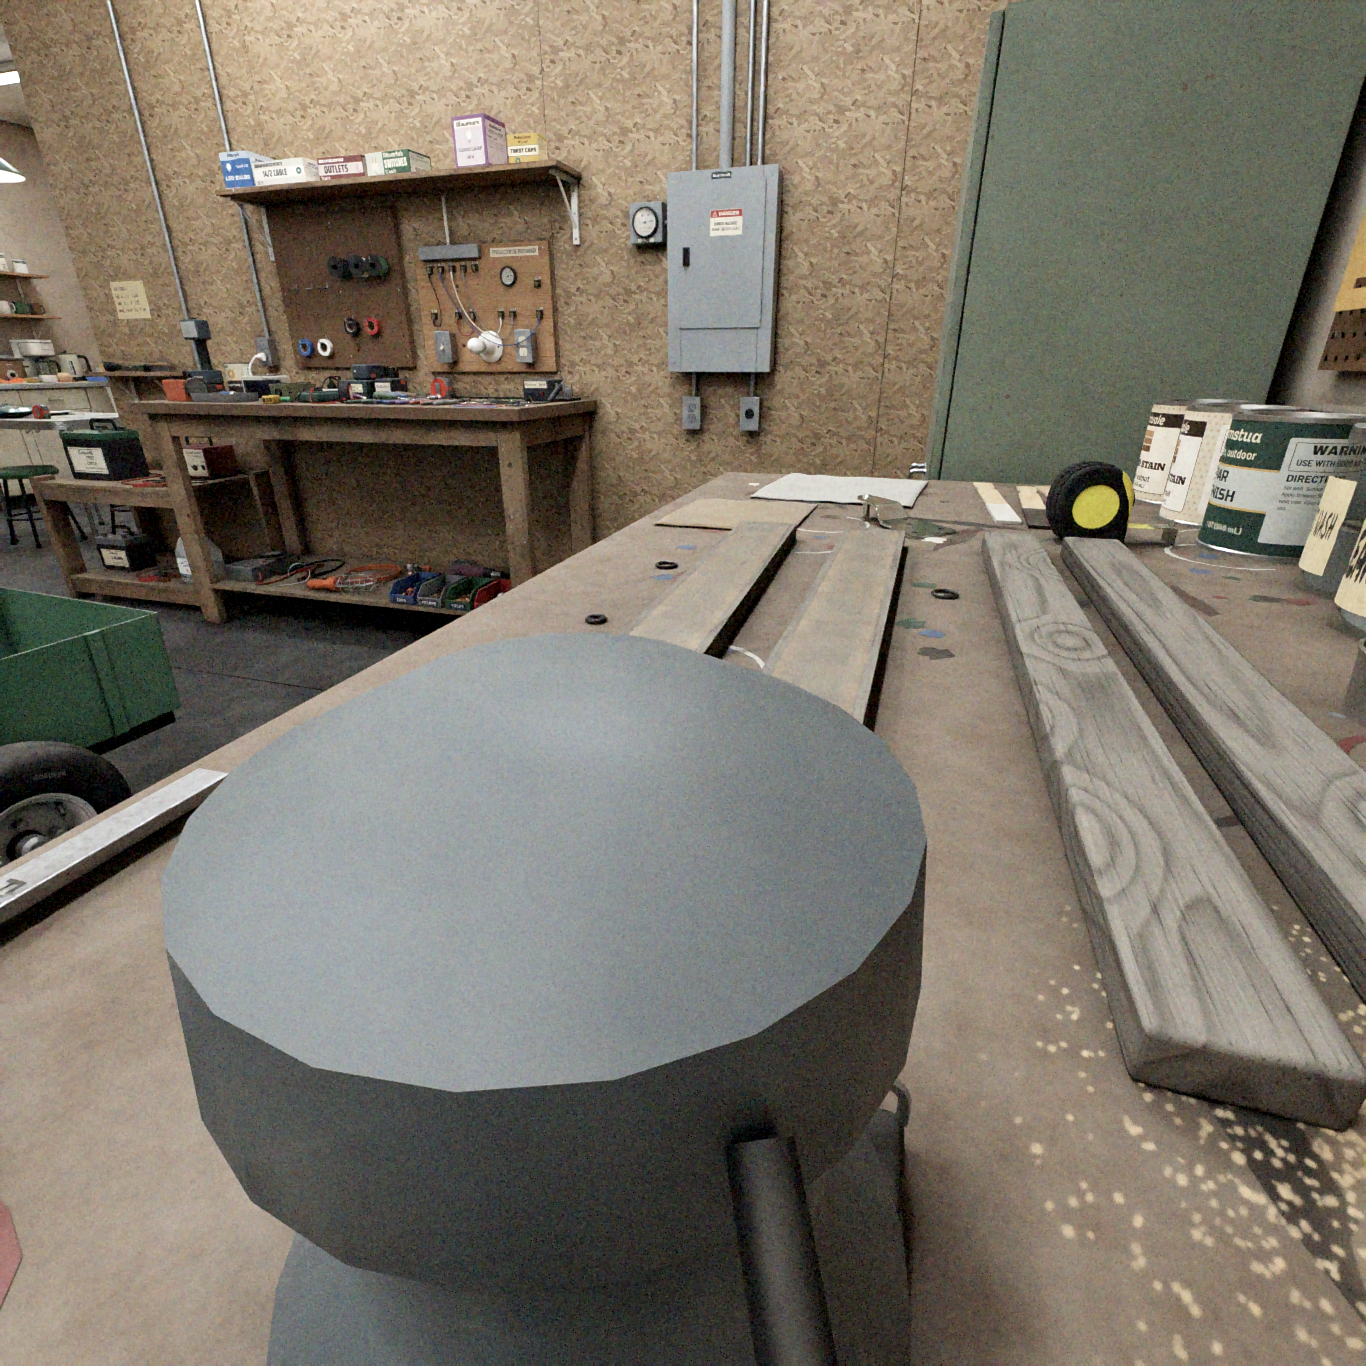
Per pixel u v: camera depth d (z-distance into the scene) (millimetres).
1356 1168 166
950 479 1184
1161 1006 184
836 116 2245
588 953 55
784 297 2483
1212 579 615
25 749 1350
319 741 78
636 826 62
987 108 995
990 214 1034
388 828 63
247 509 3564
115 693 1590
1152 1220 156
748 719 77
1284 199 935
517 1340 75
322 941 57
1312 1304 142
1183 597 567
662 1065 51
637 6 2291
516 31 2420
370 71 2608
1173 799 270
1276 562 666
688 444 2778
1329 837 248
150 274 3216
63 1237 154
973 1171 166
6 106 5400
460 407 2339
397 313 2906
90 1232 155
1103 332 1047
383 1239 55
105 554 3474
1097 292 1031
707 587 540
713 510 895
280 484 3370
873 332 2441
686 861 61
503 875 58
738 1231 52
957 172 2207
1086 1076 188
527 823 61
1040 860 269
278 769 77
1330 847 243
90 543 4544
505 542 3191
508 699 79
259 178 2697
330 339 3042
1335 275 946
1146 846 244
